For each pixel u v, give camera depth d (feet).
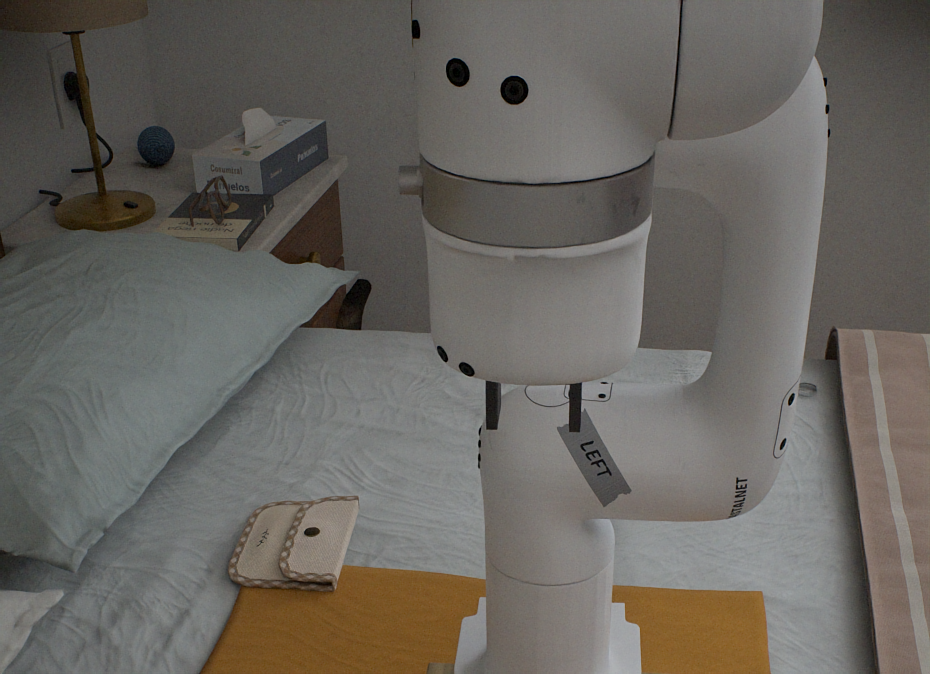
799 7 1.134
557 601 2.401
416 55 1.235
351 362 4.692
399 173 1.341
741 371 2.133
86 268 4.248
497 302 1.332
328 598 3.386
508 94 1.172
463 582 3.438
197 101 7.124
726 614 3.295
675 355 4.733
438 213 1.289
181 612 3.371
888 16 6.195
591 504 2.285
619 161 1.230
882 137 6.499
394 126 6.975
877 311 6.987
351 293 5.632
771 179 1.936
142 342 3.839
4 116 5.681
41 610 2.983
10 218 5.801
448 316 1.376
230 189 5.897
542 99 1.173
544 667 2.487
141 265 4.271
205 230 5.390
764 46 1.138
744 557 3.538
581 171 1.214
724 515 2.299
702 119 1.202
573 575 2.377
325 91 6.948
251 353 4.197
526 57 1.154
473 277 1.328
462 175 1.249
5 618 2.932
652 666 3.121
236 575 3.461
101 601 3.428
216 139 7.221
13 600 2.991
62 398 3.534
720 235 6.936
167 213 5.769
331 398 4.438
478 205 1.243
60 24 5.018
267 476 3.978
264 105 7.059
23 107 5.830
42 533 3.227
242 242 5.370
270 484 3.934
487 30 1.148
